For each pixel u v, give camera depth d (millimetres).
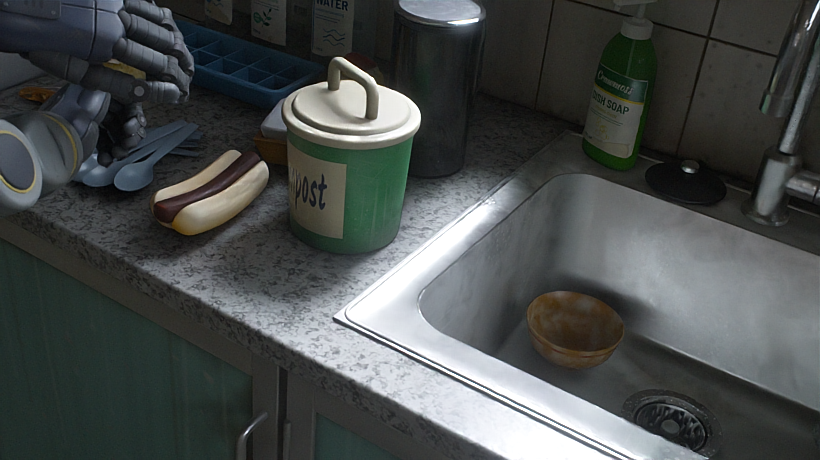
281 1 1270
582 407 759
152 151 1035
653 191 1083
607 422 747
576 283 1170
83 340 1031
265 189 1018
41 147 659
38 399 1155
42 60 653
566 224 1135
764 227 1034
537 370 1079
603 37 1154
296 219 927
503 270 1042
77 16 652
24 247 1010
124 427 1062
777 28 1036
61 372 1092
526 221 1058
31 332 1092
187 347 922
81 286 986
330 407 826
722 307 1075
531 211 1062
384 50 1350
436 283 898
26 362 1132
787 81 790
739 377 1093
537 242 1111
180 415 983
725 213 1053
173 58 701
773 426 1032
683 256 1079
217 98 1203
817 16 772
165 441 1023
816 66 953
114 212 953
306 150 868
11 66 1206
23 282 1053
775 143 1090
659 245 1090
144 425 1034
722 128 1118
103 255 899
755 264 1034
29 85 1188
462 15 991
